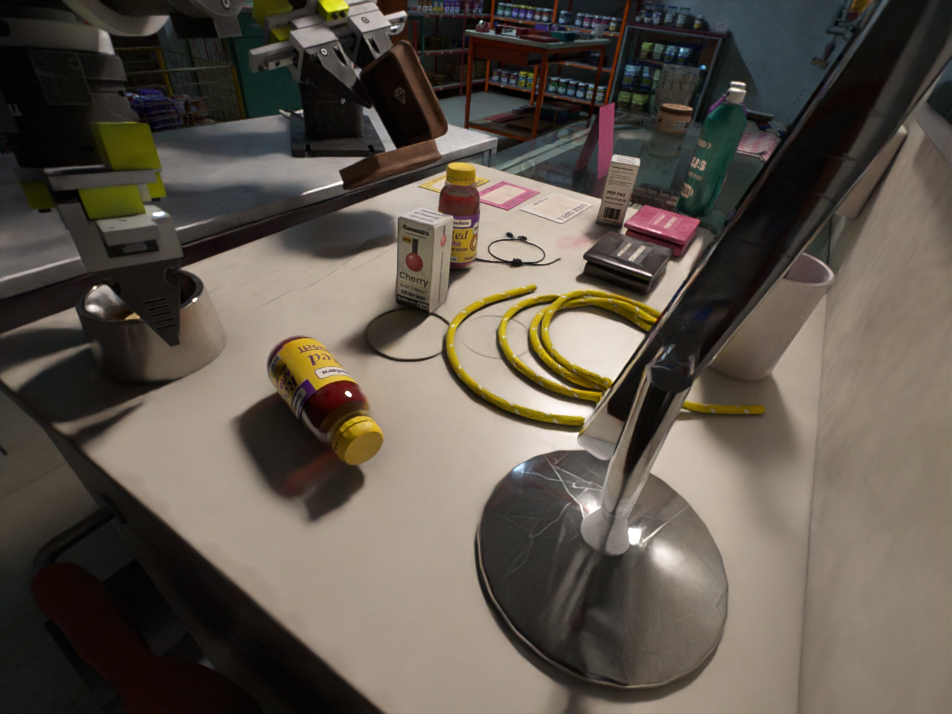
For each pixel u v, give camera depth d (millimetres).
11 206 455
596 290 426
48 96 220
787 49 4822
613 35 5225
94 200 220
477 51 3733
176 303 264
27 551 1112
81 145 239
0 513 1179
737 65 5095
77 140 238
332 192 581
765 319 322
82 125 237
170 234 235
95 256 219
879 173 471
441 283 387
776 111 5112
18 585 1053
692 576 223
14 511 1186
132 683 269
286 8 457
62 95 223
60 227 431
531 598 209
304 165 622
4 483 1243
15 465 1288
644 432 74
